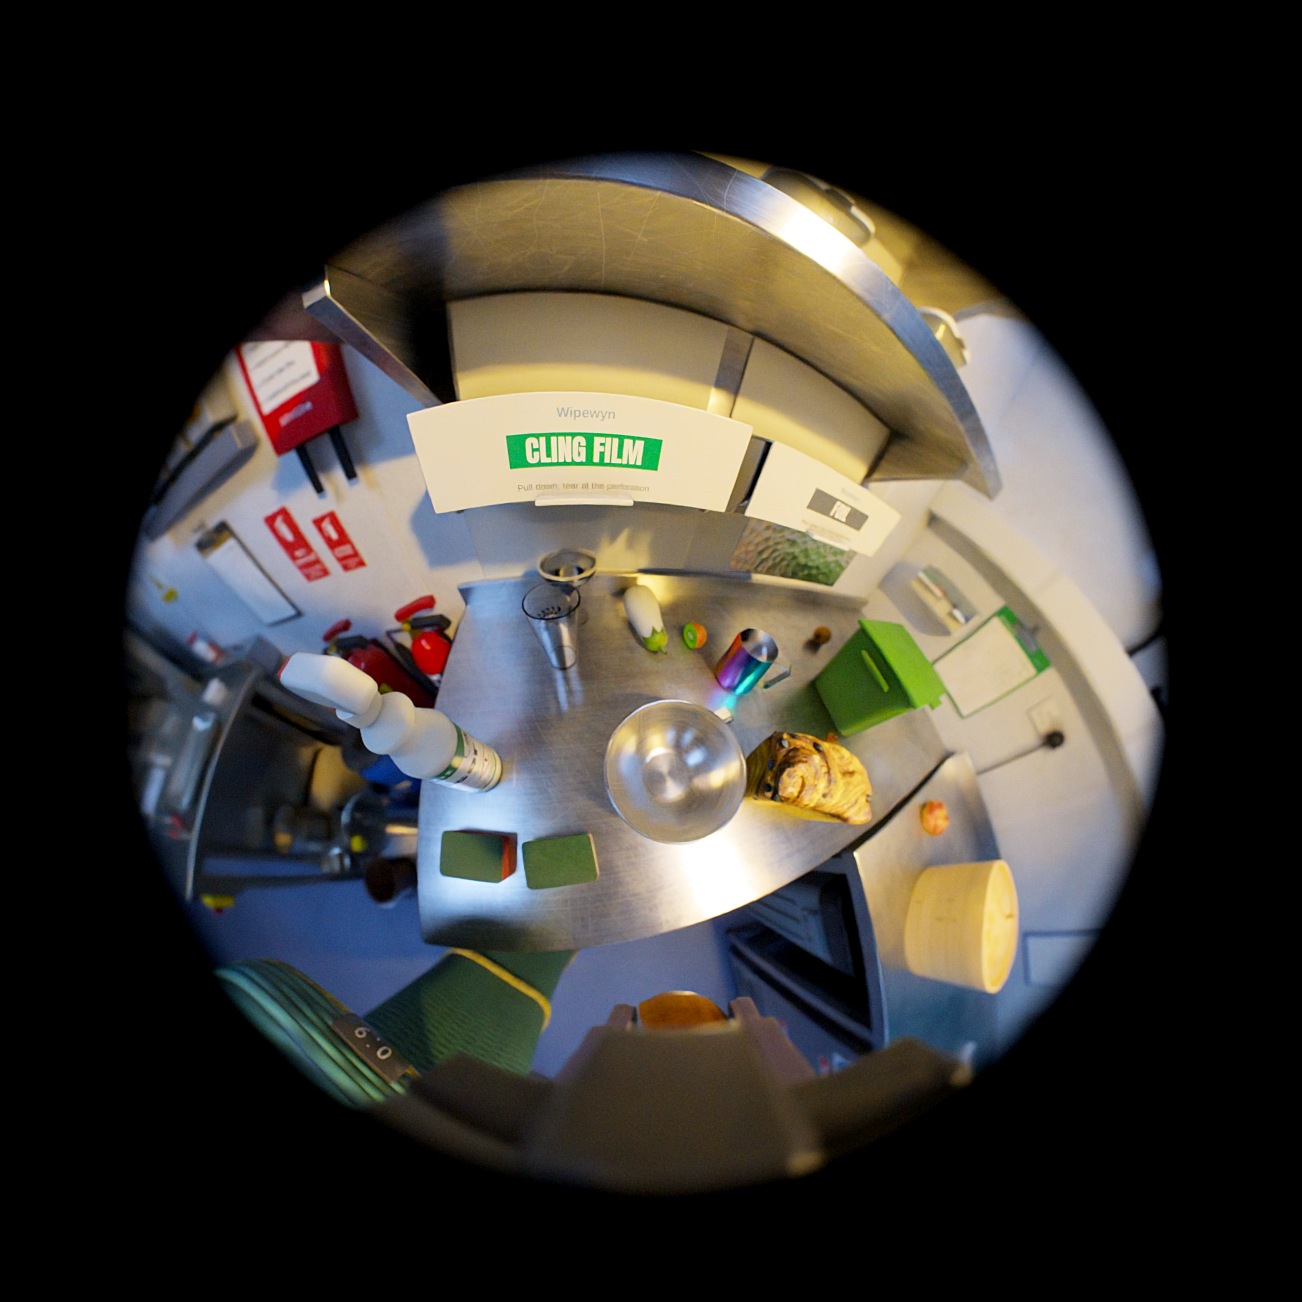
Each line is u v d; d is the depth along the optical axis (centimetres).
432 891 20.1
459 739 22.0
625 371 15.4
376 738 12.8
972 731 38.8
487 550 41.7
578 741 37.1
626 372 15.5
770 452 17.2
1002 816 23.9
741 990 54.5
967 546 34.3
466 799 28.7
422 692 66.2
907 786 38.8
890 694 31.6
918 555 51.9
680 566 56.2
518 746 34.9
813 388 15.9
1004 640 28.3
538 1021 18.7
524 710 38.4
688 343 12.9
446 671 39.5
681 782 35.7
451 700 36.7
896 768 41.4
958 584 40.4
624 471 17.6
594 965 64.7
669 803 33.5
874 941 19.3
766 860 29.8
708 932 78.1
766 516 23.8
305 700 57.1
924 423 10.7
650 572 55.3
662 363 14.9
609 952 69.3
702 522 46.5
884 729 47.6
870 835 32.2
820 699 49.5
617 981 61.2
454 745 20.7
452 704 36.3
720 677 46.3
